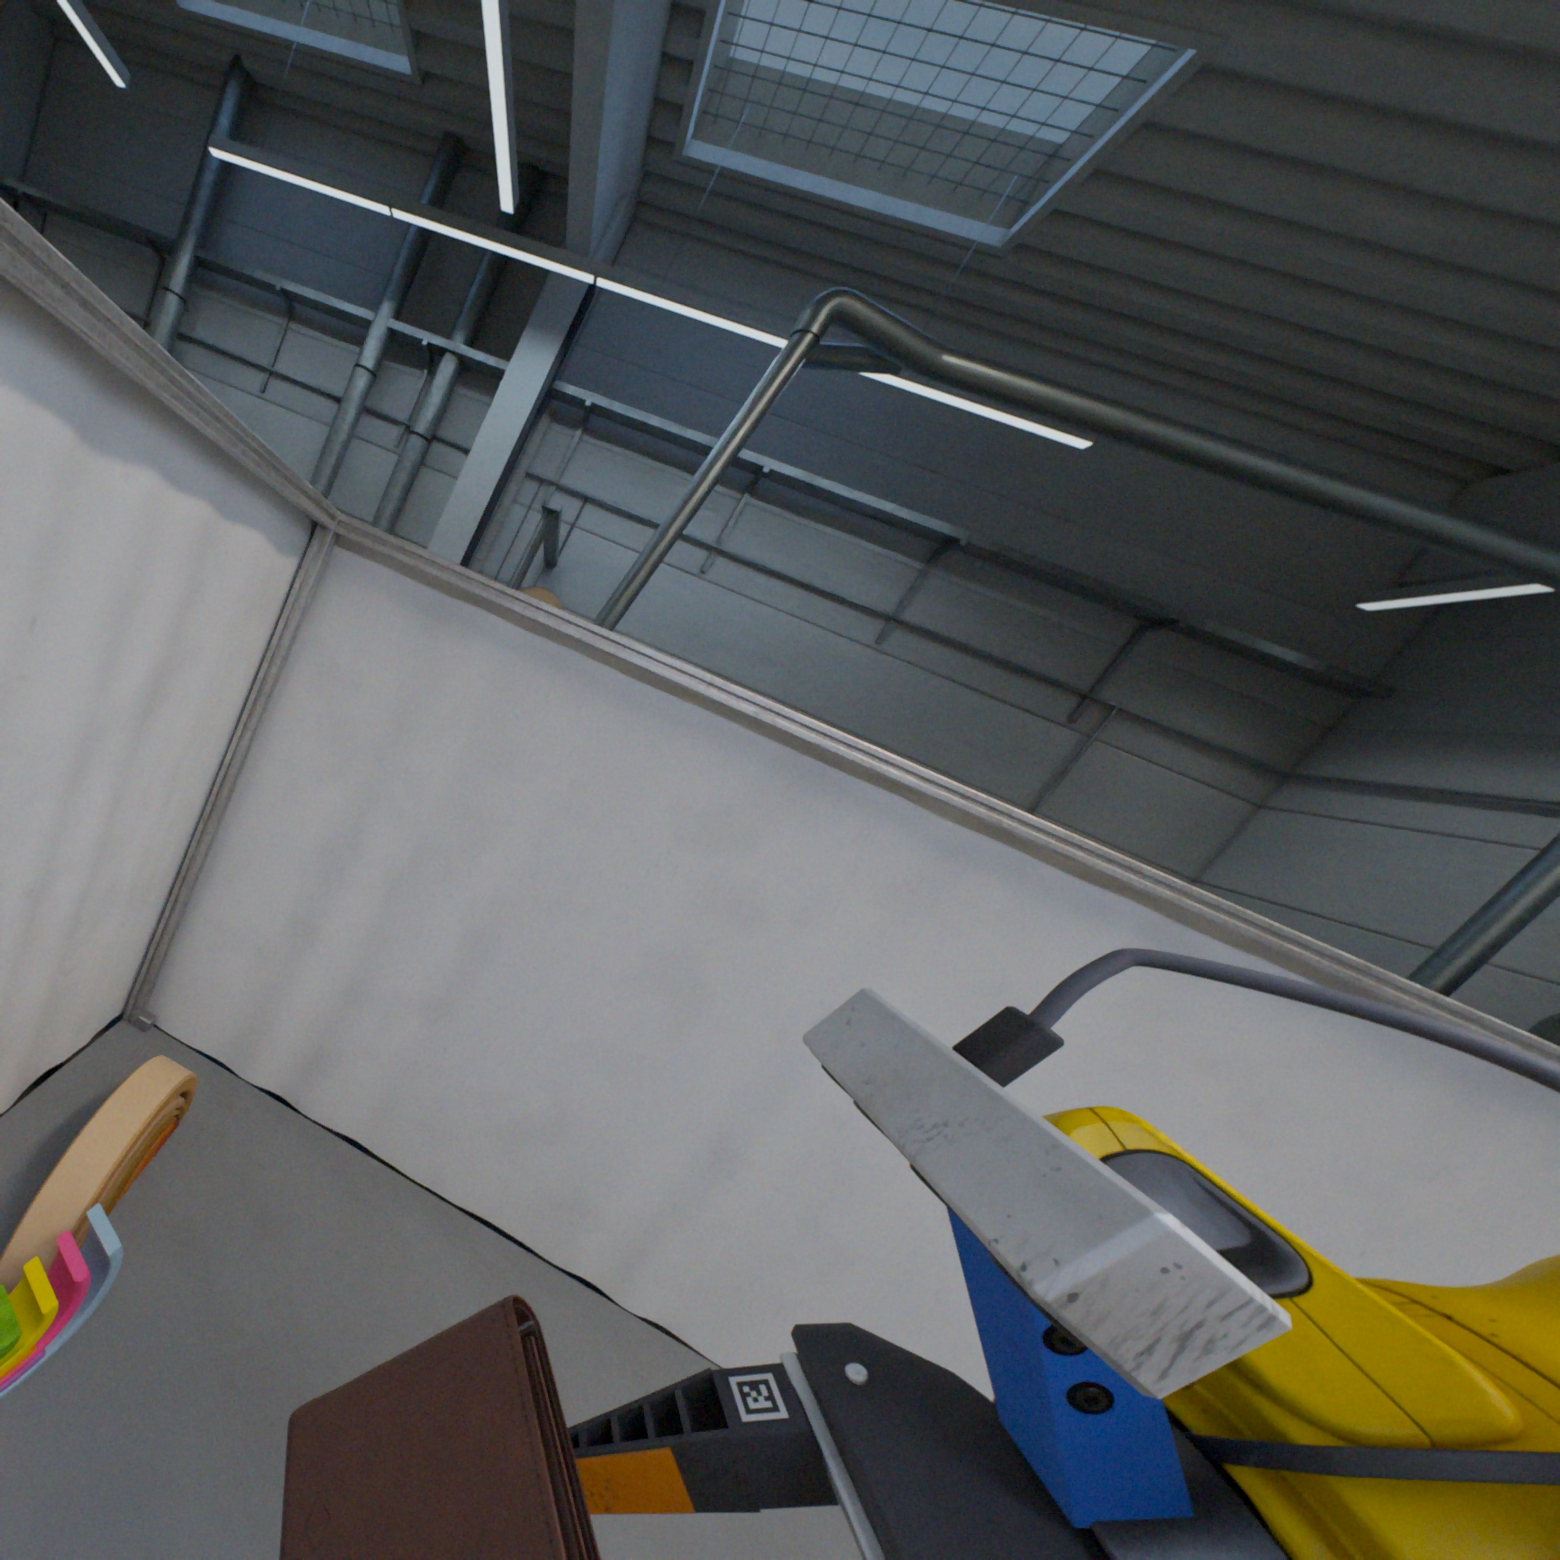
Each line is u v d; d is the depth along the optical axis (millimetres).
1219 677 4315
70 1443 462
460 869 733
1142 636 4364
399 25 4378
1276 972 567
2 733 416
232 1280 613
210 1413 512
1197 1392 148
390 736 728
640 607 5195
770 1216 720
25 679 413
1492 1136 548
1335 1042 566
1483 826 3352
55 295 280
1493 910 2771
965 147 3712
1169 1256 99
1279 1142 589
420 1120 806
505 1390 202
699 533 4998
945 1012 641
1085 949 599
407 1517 195
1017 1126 125
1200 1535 131
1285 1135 587
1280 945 543
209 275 5692
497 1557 175
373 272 5328
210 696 658
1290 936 540
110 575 433
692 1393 205
